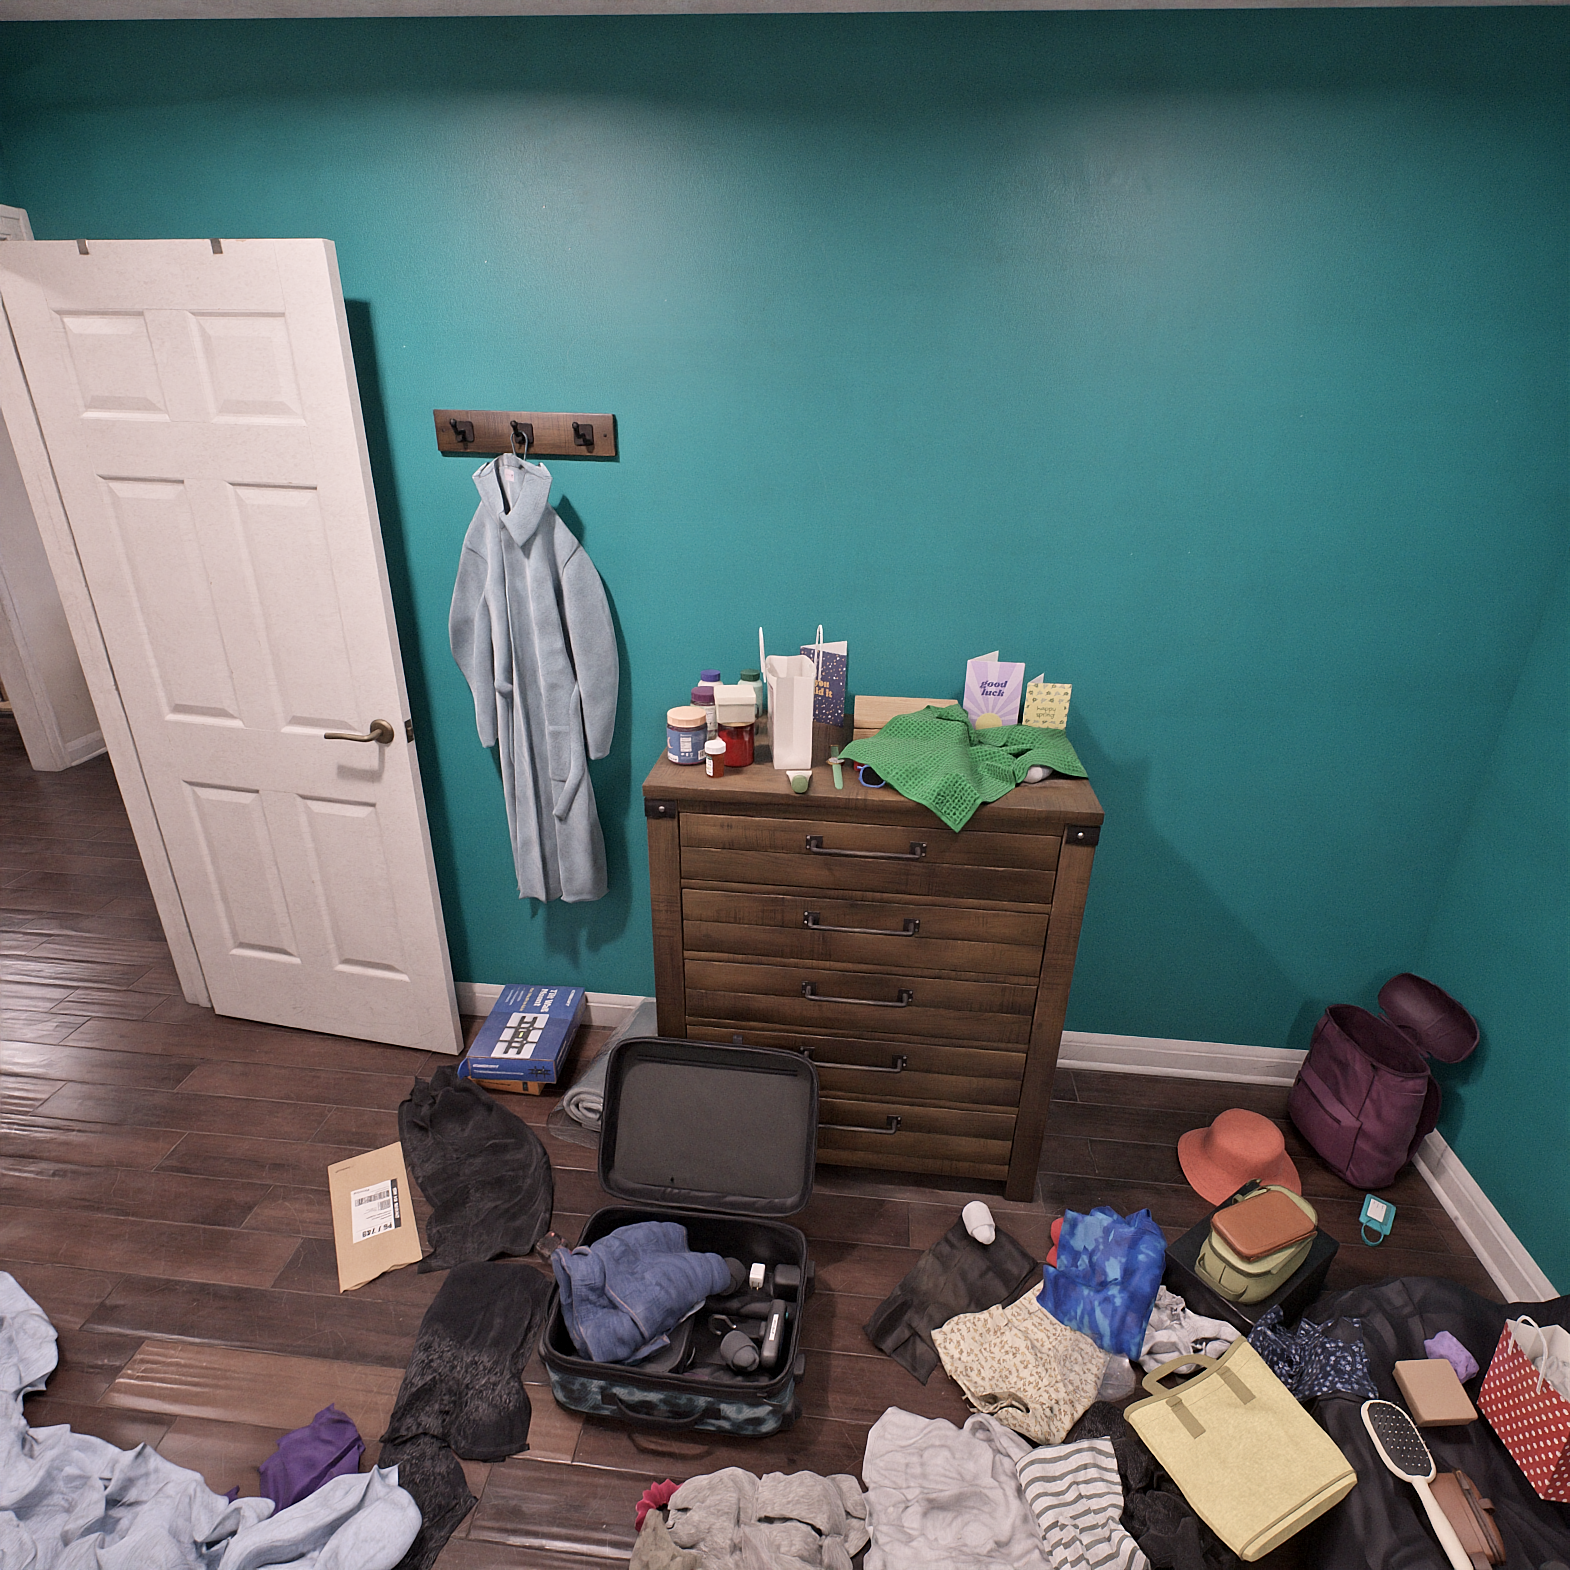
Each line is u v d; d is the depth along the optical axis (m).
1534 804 1.956
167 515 2.029
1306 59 1.624
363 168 1.842
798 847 1.797
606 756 2.327
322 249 1.726
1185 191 1.721
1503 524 1.899
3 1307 1.807
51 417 1.989
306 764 2.226
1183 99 1.665
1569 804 1.859
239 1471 1.562
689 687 2.228
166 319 1.845
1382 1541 1.326
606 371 1.953
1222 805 2.215
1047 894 1.784
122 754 2.389
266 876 2.405
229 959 2.559
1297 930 2.332
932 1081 2.002
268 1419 1.641
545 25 1.715
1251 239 1.741
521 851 2.330
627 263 1.865
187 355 1.867
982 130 1.714
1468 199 1.683
